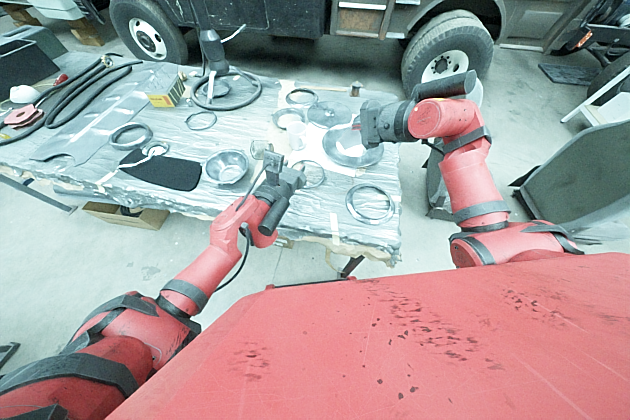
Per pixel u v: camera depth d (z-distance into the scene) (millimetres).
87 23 3007
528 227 293
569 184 1248
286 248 1462
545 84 2741
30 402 121
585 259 82
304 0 1853
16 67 1053
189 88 1122
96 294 1285
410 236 1524
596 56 2427
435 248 1476
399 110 398
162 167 796
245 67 2896
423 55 1954
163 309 287
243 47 3248
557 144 2096
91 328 222
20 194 1685
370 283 76
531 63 3068
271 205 450
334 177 791
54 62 1262
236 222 368
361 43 3385
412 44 2131
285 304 67
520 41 1990
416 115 346
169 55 2536
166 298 297
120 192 771
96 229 1525
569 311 57
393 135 426
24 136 886
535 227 288
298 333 56
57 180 807
